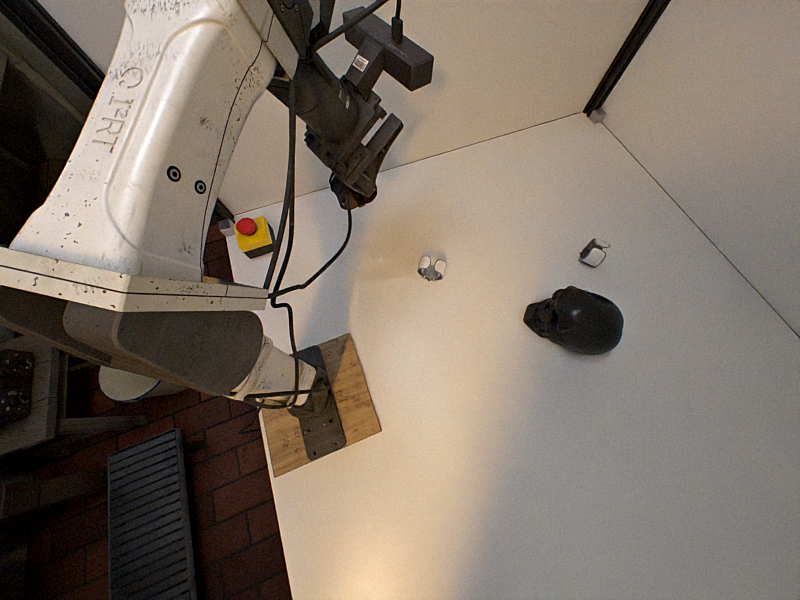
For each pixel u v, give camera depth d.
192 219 0.173
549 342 0.608
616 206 0.743
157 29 0.151
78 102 1.612
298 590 0.455
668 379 0.581
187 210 0.168
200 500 1.237
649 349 0.603
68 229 0.135
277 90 0.256
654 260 0.684
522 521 0.491
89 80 0.394
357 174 0.349
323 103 0.282
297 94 0.263
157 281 0.137
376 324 0.620
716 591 0.458
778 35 0.506
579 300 0.511
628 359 0.595
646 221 0.726
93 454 1.300
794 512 0.498
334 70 0.522
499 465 0.522
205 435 1.331
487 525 0.488
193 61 0.154
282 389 0.348
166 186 0.153
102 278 0.125
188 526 1.058
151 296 0.136
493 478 0.514
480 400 0.563
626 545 0.479
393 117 0.338
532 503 0.500
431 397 0.565
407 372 0.583
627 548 0.478
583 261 0.664
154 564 1.003
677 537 0.484
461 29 0.542
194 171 0.168
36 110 1.575
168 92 0.148
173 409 1.372
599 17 0.626
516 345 0.605
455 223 0.720
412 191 0.757
